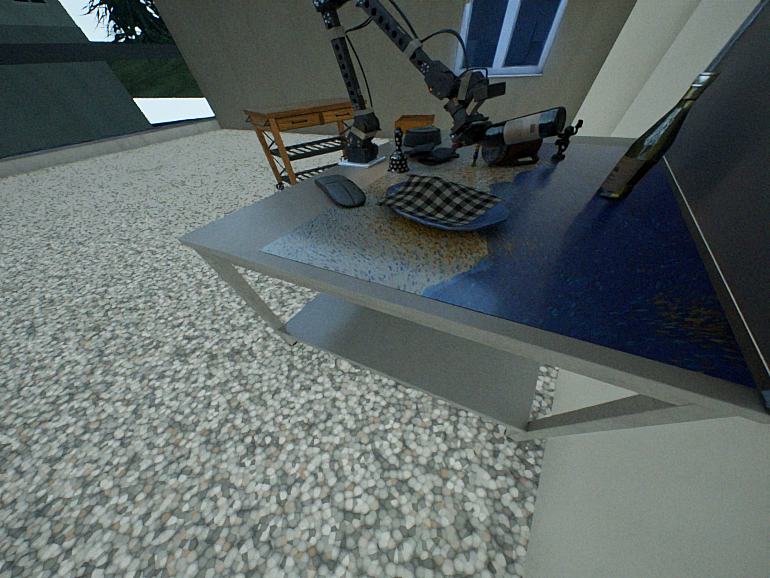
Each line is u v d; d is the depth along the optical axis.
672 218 0.630
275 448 0.990
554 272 0.503
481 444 0.965
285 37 4.024
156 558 0.783
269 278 1.778
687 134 0.874
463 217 0.652
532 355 0.427
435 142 1.222
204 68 5.088
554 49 2.932
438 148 1.114
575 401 0.910
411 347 1.055
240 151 4.467
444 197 0.662
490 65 5.190
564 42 2.860
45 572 0.773
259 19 3.980
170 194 3.085
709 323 0.396
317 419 1.062
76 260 2.081
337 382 1.179
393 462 0.936
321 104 2.306
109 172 3.915
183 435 1.042
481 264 0.534
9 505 0.899
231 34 4.342
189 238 0.684
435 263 0.544
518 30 4.565
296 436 1.018
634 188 0.696
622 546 0.500
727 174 0.593
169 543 0.806
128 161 4.349
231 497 0.884
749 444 0.395
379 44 3.586
